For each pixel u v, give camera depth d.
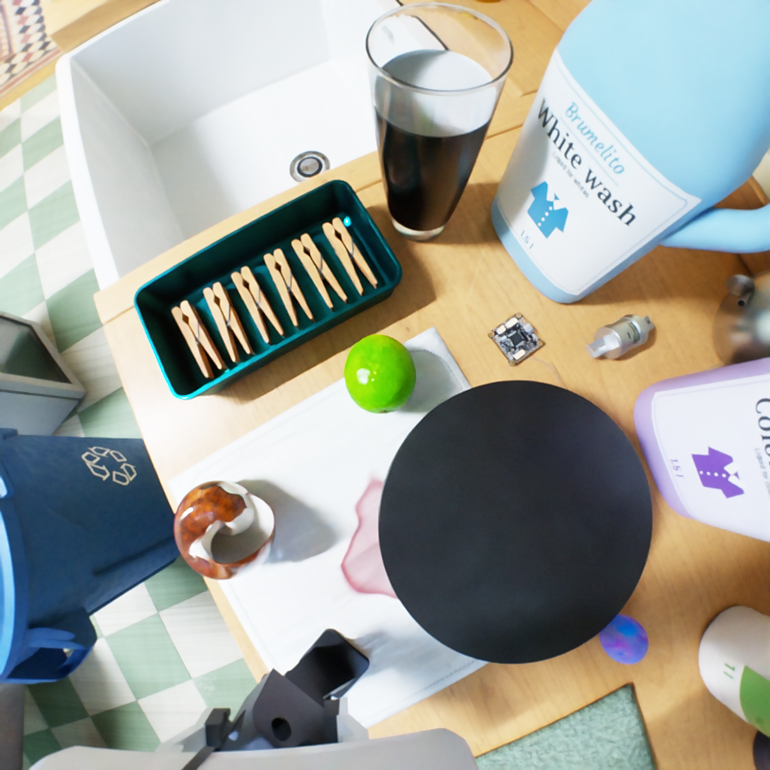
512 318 0.255
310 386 0.256
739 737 0.223
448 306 0.260
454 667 0.235
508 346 0.253
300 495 0.248
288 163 0.550
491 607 0.197
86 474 0.669
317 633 0.239
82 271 1.222
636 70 0.104
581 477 0.203
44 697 1.070
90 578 0.601
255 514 0.229
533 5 0.292
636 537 0.199
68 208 1.253
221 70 0.502
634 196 0.141
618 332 0.228
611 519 0.201
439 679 0.234
